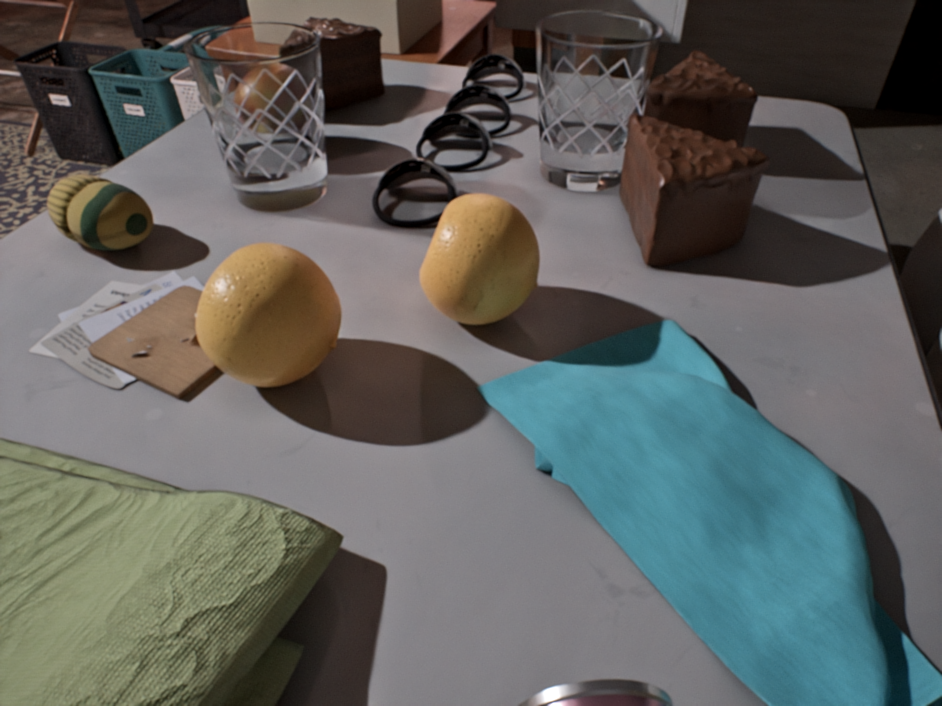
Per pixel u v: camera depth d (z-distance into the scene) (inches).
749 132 24.90
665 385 13.51
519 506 12.30
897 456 13.21
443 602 10.88
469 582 11.15
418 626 10.58
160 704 8.20
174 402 14.28
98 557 10.81
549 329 16.16
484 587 11.08
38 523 11.51
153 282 17.55
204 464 13.02
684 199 16.94
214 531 10.49
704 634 10.44
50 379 14.81
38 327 16.17
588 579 11.20
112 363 14.87
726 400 13.06
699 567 11.29
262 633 9.42
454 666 10.11
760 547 11.33
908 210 35.06
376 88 27.03
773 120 25.75
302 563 10.45
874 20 42.92
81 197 17.73
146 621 9.06
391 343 15.76
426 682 9.93
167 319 16.01
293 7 36.40
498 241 14.36
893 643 10.29
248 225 19.78
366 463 13.05
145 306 16.65
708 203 17.27
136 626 8.99
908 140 41.63
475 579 11.19
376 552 11.57
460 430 13.70
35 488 12.15
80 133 87.37
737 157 17.26
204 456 13.17
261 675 9.53
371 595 10.97
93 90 83.28
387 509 12.24
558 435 12.88
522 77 27.54
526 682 9.94
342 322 16.35
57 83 94.13
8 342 15.75
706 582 11.10
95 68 81.84
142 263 18.26
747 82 47.17
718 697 9.78
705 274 17.93
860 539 11.21
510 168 22.62
